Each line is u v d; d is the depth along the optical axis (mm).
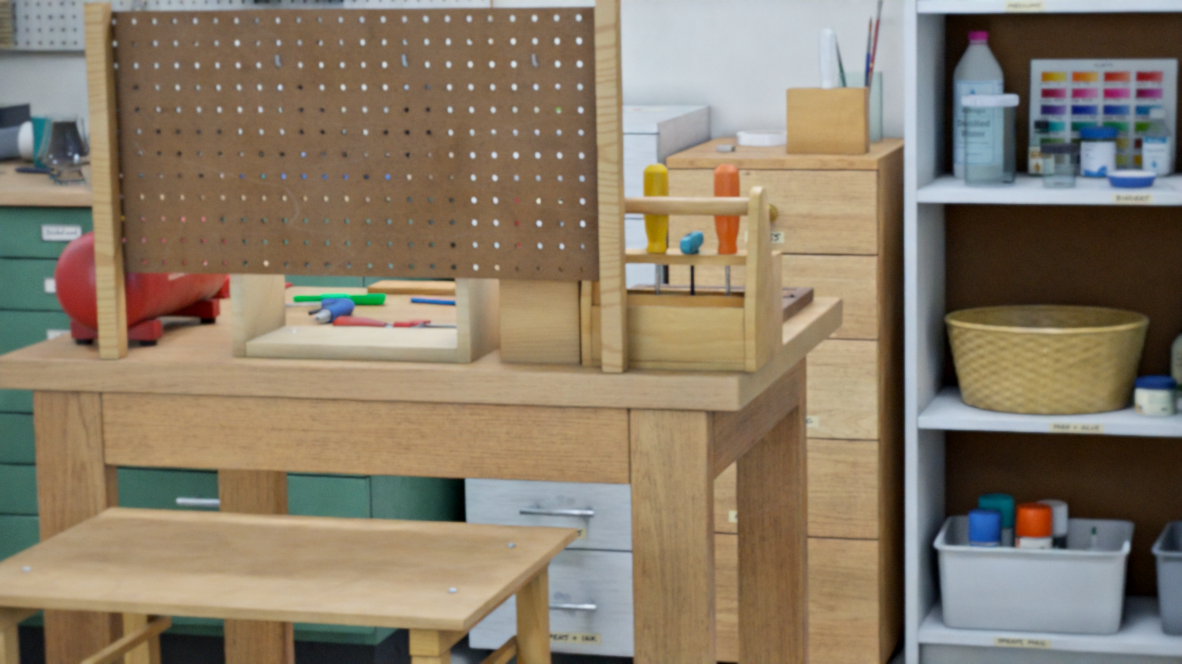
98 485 3290
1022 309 4991
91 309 3306
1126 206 4955
